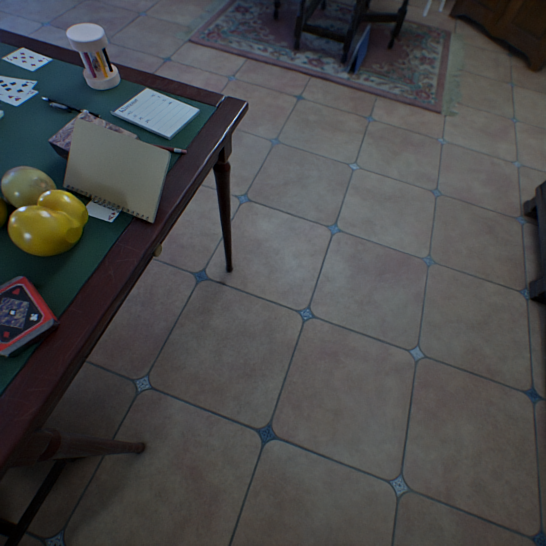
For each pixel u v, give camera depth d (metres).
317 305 1.294
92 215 0.534
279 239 1.437
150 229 0.532
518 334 1.310
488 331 1.305
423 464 1.045
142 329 1.182
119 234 0.523
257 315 1.251
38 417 0.392
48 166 0.581
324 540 0.924
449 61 2.374
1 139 0.603
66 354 0.423
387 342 1.245
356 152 1.773
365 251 1.447
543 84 2.345
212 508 0.938
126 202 0.532
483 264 1.472
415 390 1.161
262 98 1.941
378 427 1.089
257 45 2.213
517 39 2.412
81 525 0.893
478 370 1.219
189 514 0.926
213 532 0.911
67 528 0.887
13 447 0.369
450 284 1.401
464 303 1.360
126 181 0.525
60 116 0.649
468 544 0.950
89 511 0.909
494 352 1.262
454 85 2.205
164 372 1.115
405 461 1.044
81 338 0.435
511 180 1.780
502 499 1.015
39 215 0.431
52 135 0.621
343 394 1.133
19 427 0.378
